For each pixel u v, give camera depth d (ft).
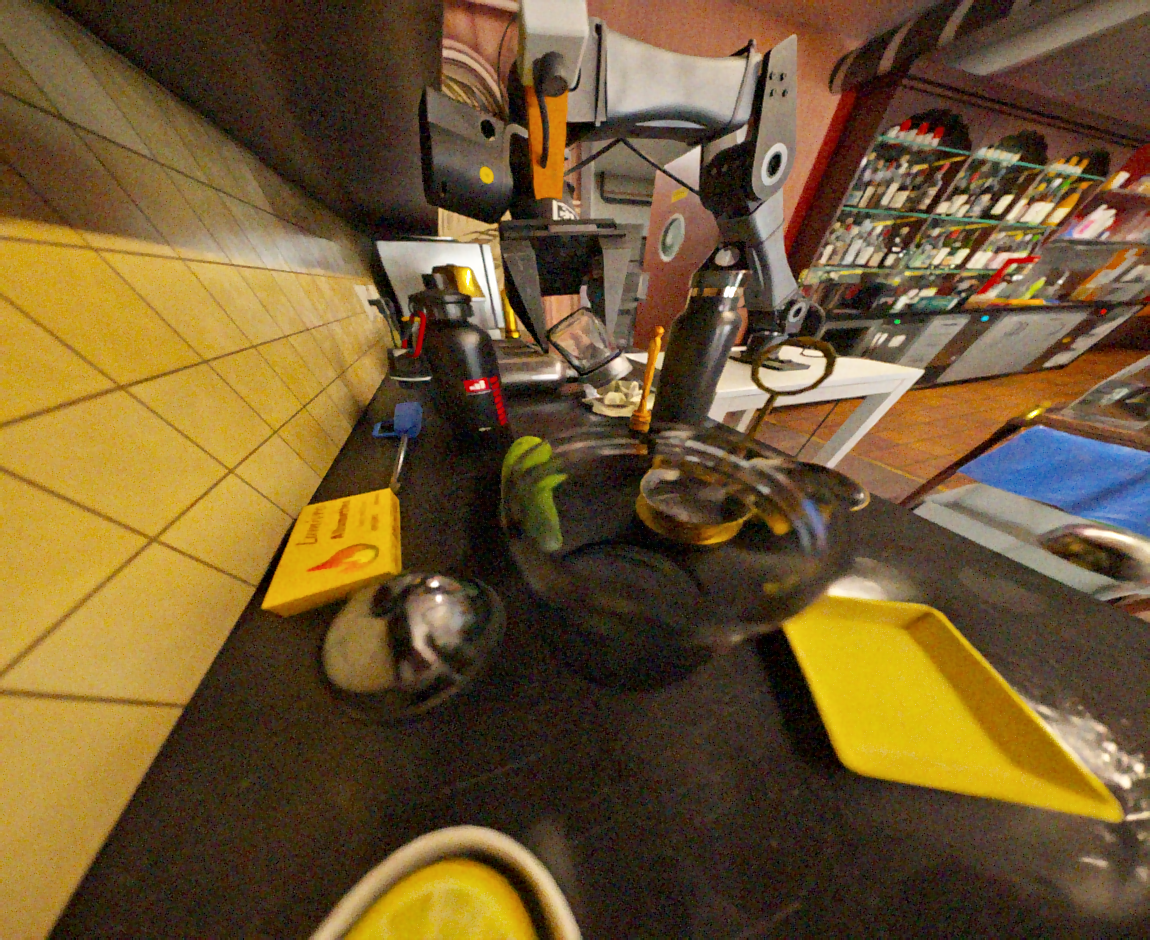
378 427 1.285
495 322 3.313
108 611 0.400
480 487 0.947
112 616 0.402
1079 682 0.473
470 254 2.790
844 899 0.307
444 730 0.426
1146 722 0.429
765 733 0.421
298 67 0.758
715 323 0.961
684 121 0.914
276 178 1.364
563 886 0.314
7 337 0.386
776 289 1.526
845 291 6.117
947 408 8.395
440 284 0.782
